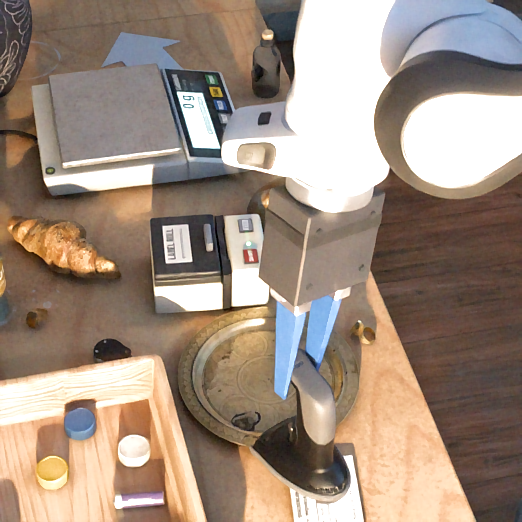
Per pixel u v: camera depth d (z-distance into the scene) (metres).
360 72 0.793
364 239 0.918
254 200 1.380
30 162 1.490
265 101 1.599
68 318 1.294
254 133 0.851
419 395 1.228
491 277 2.626
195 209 1.433
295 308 0.922
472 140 0.704
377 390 1.231
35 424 1.174
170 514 1.101
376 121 0.742
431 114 0.703
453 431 2.305
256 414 1.202
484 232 2.736
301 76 0.823
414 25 0.790
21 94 1.597
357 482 1.145
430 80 0.704
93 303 1.312
